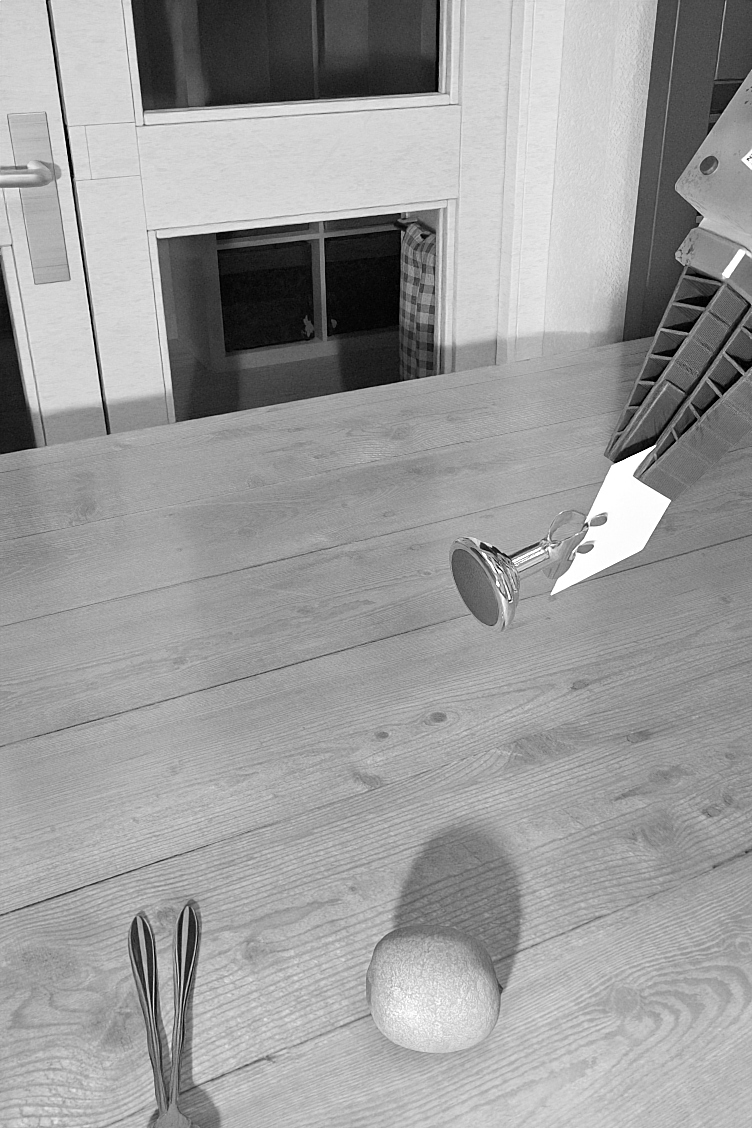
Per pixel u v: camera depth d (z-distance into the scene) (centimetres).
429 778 53.8
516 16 116.8
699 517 78.1
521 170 123.5
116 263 111.7
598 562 42.5
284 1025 41.5
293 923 45.8
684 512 78.8
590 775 53.9
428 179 122.5
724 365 34.8
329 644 64.1
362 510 79.3
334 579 70.7
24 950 44.7
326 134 115.2
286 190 116.0
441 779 53.7
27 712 58.6
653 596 68.7
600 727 57.2
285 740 56.4
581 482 83.3
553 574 39.3
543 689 60.2
